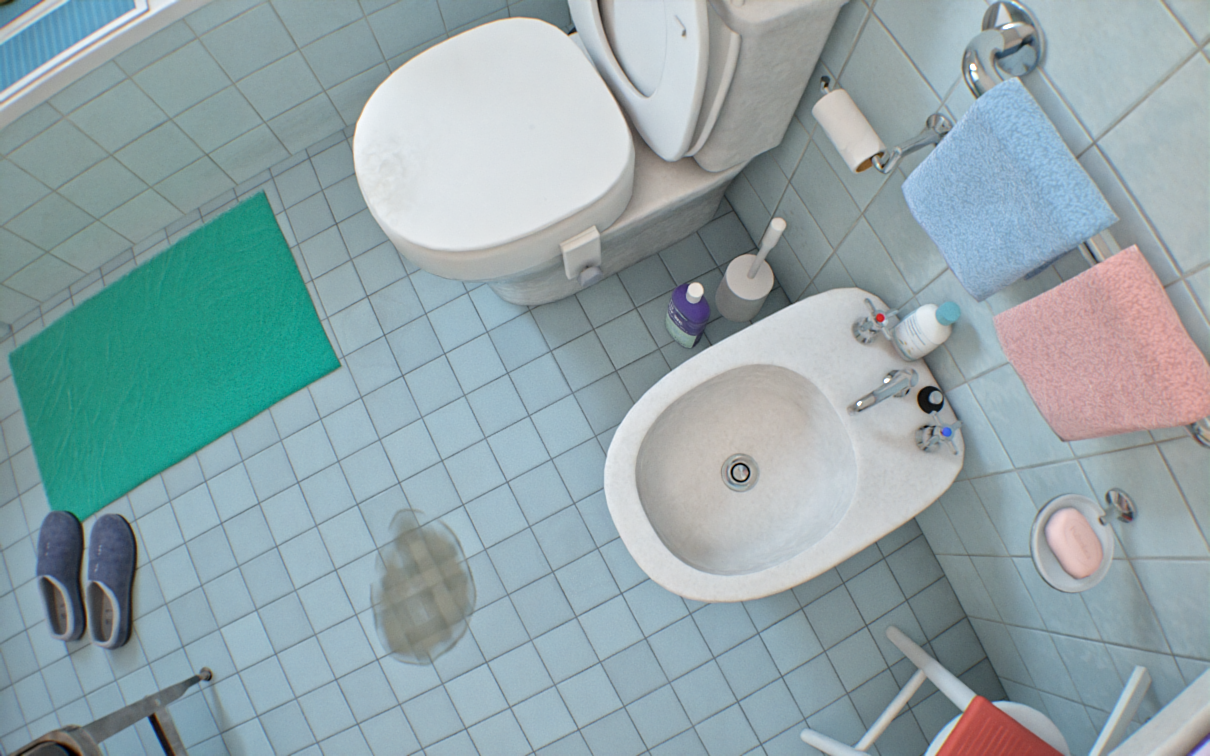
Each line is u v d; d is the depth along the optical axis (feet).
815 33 2.626
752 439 3.758
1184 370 1.642
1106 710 3.124
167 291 4.883
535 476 4.606
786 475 3.712
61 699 4.240
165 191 4.677
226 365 4.756
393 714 4.273
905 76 2.562
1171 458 2.116
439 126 3.215
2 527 4.506
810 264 4.266
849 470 3.395
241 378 4.733
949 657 4.331
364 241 4.966
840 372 3.402
